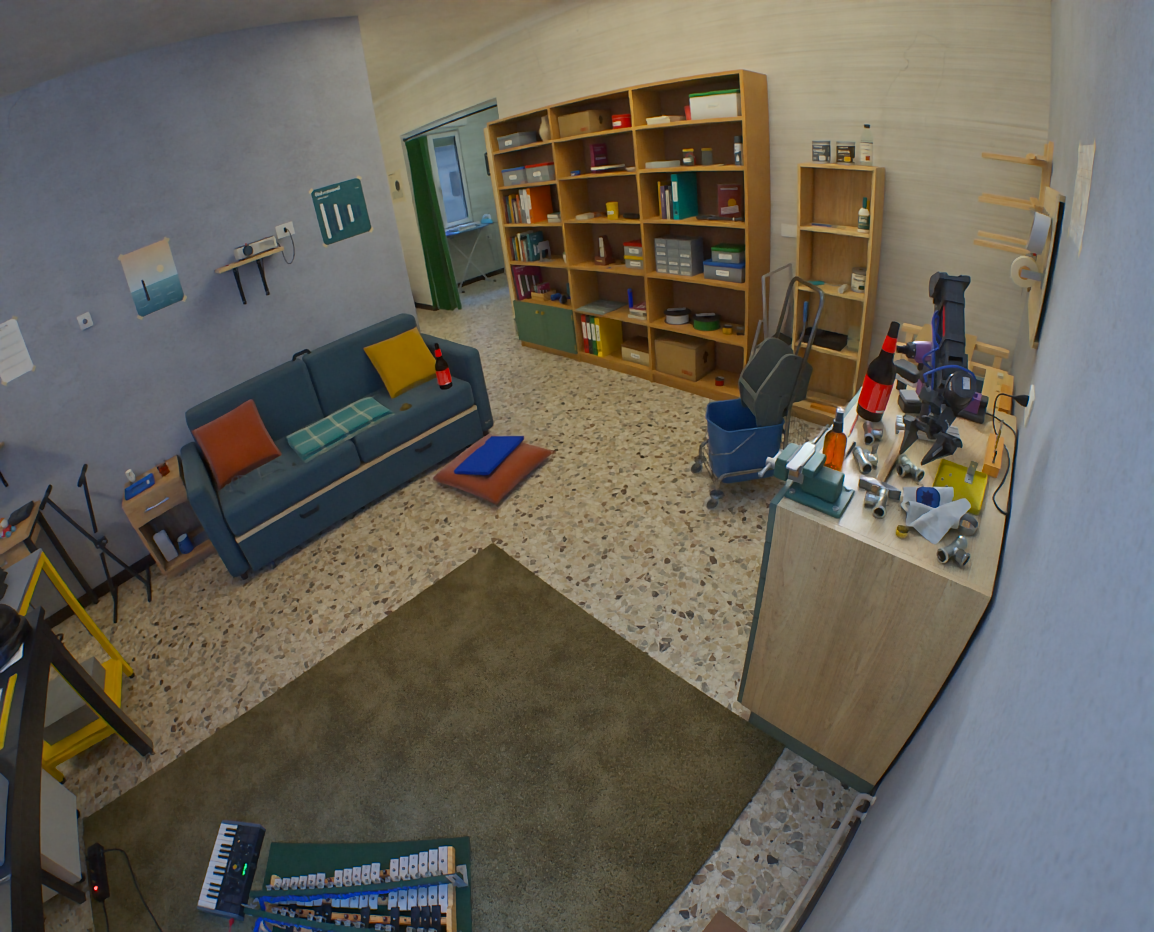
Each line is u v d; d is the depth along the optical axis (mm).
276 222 2633
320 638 2033
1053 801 214
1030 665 401
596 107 3280
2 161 1384
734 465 2348
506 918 1077
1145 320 298
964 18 1473
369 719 1664
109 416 2224
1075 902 129
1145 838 106
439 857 1196
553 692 1709
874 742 1101
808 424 2974
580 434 3232
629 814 1305
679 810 1291
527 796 1389
